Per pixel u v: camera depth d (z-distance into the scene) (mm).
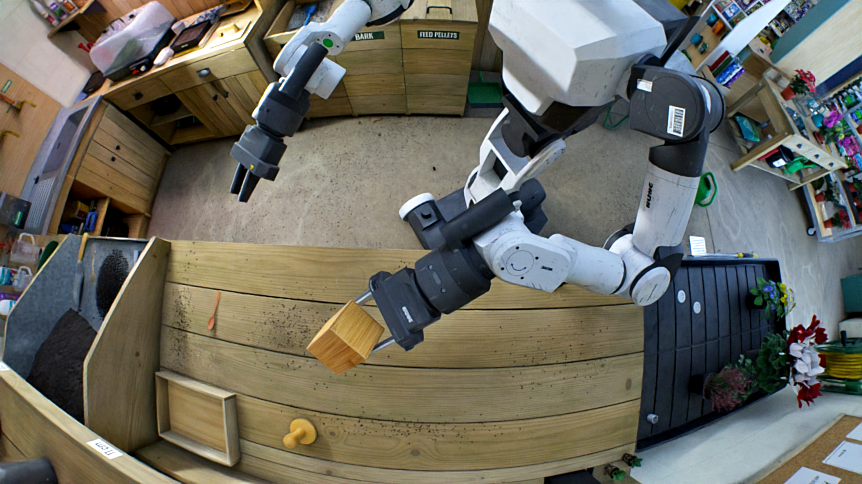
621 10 272
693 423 688
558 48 323
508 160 777
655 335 799
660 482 503
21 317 390
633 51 273
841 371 446
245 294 677
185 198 1687
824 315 1473
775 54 1220
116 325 460
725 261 831
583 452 581
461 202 1511
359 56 1301
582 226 1673
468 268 364
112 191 1208
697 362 766
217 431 562
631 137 1876
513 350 658
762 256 1651
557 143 646
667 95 255
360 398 622
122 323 482
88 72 1029
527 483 561
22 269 635
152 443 485
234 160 1763
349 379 633
